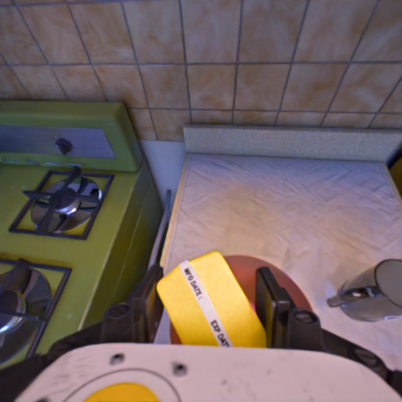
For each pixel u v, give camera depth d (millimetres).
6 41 503
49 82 571
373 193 544
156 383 56
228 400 51
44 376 60
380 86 471
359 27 397
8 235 591
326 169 598
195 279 120
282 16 400
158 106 584
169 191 872
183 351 68
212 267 123
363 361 77
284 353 67
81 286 500
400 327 384
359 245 472
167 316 419
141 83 539
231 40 440
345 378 58
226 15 409
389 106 502
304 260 462
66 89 580
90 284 502
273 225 513
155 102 575
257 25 416
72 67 530
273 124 581
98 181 680
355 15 385
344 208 526
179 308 118
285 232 501
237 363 63
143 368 61
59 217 611
